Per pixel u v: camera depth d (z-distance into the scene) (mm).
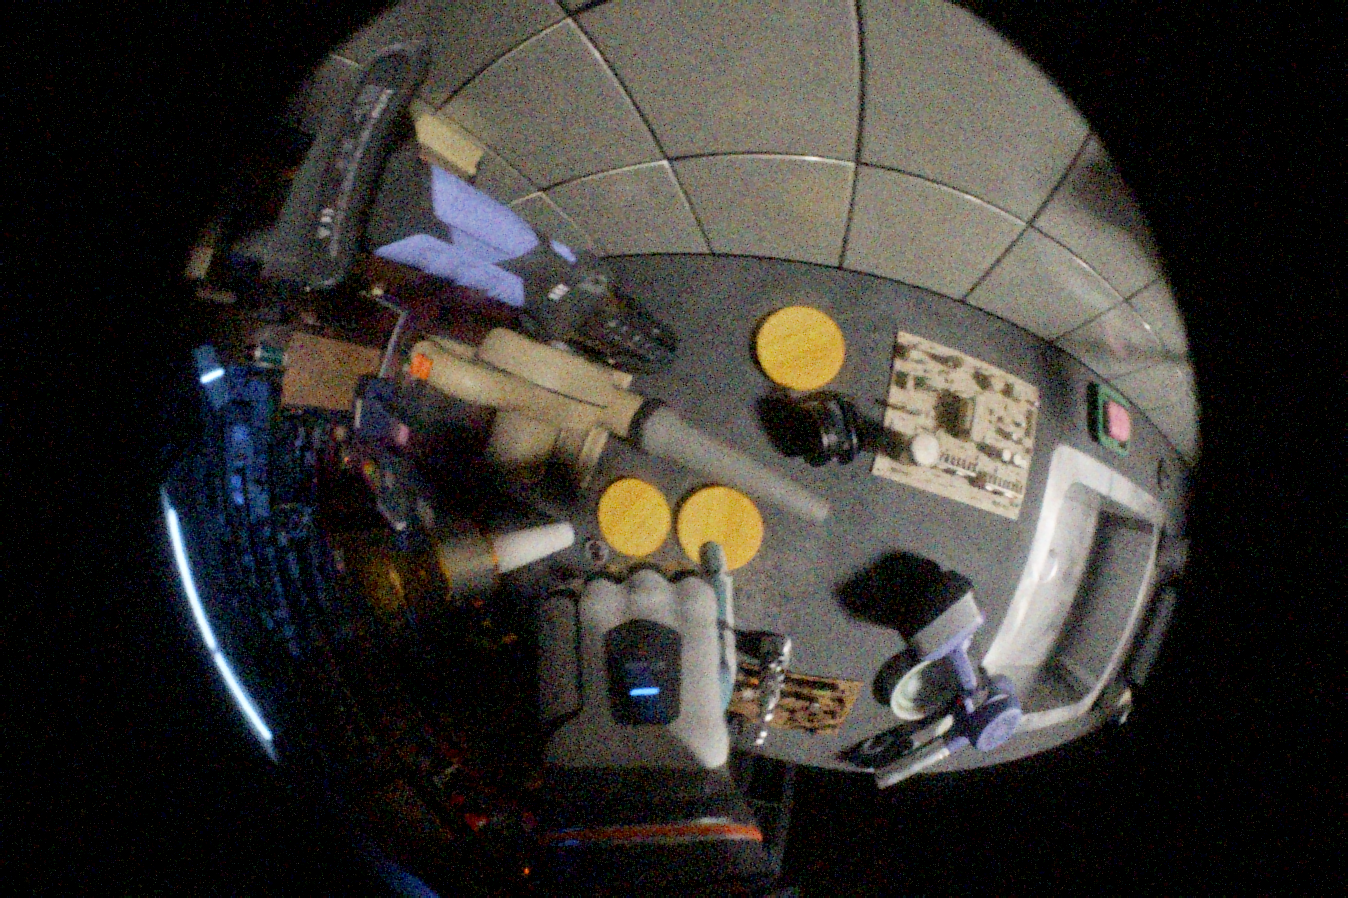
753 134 143
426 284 543
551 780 52
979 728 123
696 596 122
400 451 602
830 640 272
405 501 551
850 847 422
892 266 235
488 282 121
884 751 211
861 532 269
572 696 80
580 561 382
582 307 172
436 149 126
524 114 130
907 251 203
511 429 273
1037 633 245
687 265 340
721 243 302
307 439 2253
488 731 905
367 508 2699
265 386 1412
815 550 284
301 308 624
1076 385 157
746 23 52
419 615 1766
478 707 1019
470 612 1785
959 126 59
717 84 104
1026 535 191
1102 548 179
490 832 533
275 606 1451
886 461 260
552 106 126
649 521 337
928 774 680
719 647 111
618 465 364
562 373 242
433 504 460
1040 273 113
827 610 276
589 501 377
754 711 291
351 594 2715
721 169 188
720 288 326
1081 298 88
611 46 76
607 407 299
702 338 332
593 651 95
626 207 263
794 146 143
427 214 70
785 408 300
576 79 102
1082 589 199
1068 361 161
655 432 283
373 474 672
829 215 205
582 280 159
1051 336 164
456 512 475
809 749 263
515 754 843
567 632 101
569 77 100
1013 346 201
